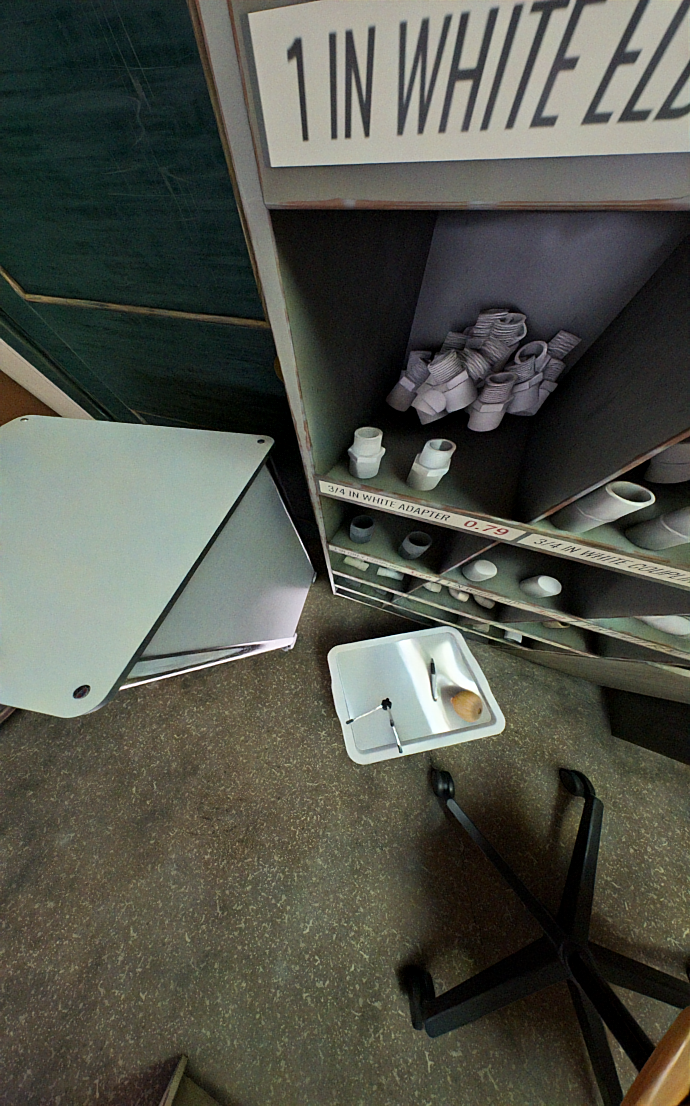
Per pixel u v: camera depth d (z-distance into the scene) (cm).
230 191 26.1
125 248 34.4
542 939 53.5
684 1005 47.7
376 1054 50.0
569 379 27.0
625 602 30.3
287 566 61.5
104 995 53.9
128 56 21.0
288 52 6.2
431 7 5.3
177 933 58.3
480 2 5.1
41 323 51.8
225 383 49.5
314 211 10.7
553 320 25.2
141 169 26.8
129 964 56.0
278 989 54.1
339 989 54.1
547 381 26.2
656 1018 51.9
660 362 14.6
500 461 28.3
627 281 21.5
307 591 97.7
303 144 7.3
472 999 48.4
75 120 25.3
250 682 88.0
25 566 23.8
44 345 58.0
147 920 59.4
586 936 51.8
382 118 6.6
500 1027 51.5
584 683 87.0
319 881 62.5
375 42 5.8
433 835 66.8
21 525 26.7
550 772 73.8
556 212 19.7
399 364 32.4
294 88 6.6
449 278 25.0
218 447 34.6
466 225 21.8
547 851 65.0
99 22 20.0
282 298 11.5
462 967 55.5
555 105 5.7
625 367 17.8
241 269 32.0
